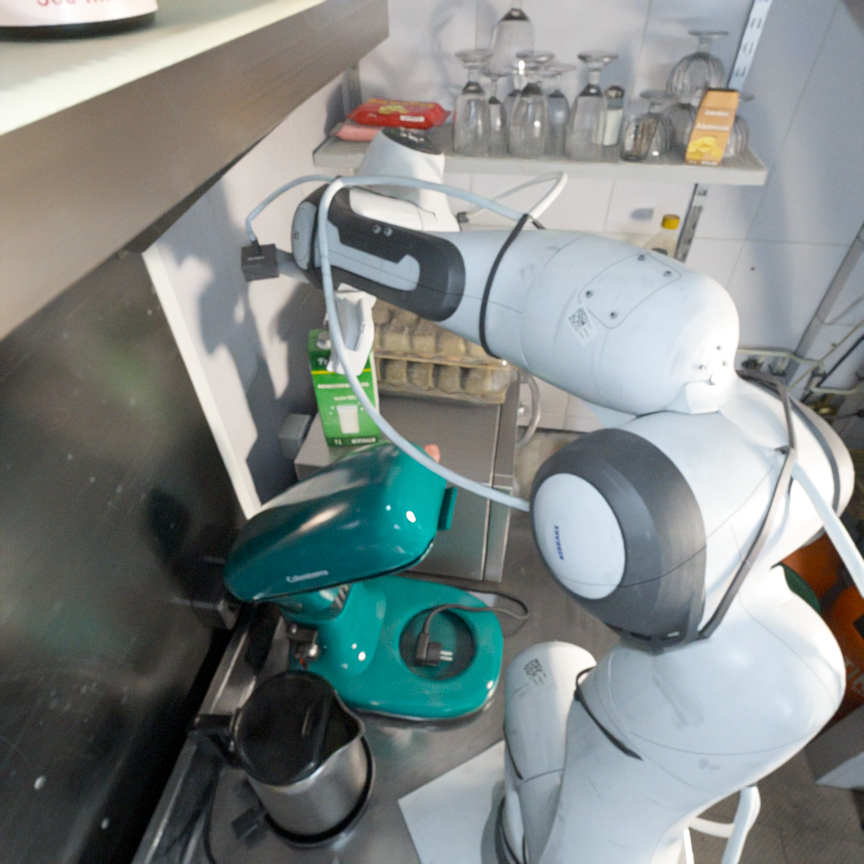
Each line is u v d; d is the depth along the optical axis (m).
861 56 1.043
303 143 1.046
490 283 0.391
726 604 0.281
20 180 0.138
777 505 0.290
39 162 0.142
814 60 1.059
